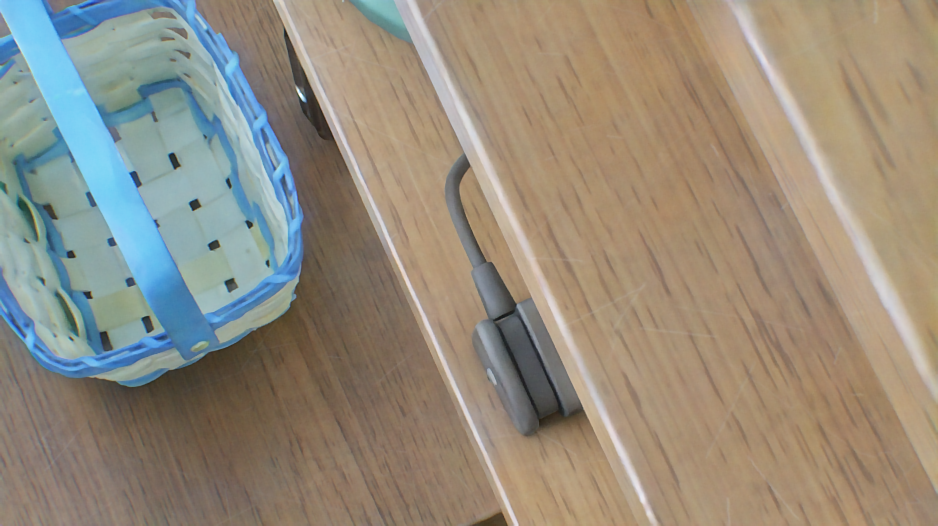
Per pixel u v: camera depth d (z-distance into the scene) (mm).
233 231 1471
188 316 1294
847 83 322
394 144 931
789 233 594
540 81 609
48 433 1444
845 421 579
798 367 583
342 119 934
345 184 1489
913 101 321
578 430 893
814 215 329
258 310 1380
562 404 880
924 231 316
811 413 580
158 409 1447
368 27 946
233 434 1441
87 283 1465
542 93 607
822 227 327
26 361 1459
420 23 615
